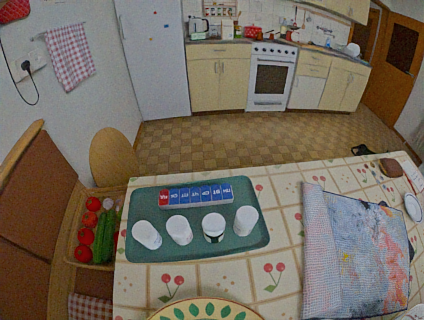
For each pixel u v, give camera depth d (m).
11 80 0.287
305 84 1.599
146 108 1.722
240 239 0.296
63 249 0.491
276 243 0.287
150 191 0.373
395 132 1.732
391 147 1.509
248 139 1.627
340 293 0.193
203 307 0.205
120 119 1.294
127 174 1.172
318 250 0.260
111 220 0.584
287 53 1.347
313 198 0.337
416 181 0.322
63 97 0.610
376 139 1.619
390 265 0.191
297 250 0.272
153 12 1.011
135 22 1.050
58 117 0.588
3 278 0.157
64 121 0.634
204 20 1.514
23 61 0.299
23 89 0.357
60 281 0.407
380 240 0.239
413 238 0.210
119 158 1.114
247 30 1.454
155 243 0.268
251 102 1.804
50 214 0.440
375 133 1.709
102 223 0.575
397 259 0.193
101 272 0.482
